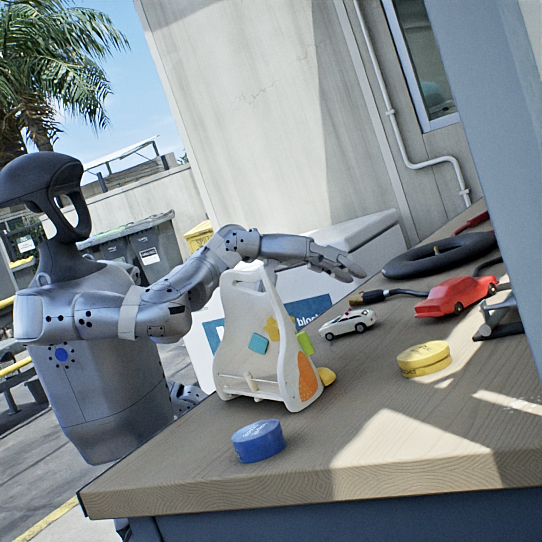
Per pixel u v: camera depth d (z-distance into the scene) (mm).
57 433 5448
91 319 1134
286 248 1271
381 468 797
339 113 3643
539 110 589
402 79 3469
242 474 884
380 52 3481
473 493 785
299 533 898
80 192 1336
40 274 1250
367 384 1045
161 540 1000
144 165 12691
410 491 789
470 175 3447
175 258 10213
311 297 3238
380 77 3483
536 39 625
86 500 1010
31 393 6645
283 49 3683
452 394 907
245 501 890
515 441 736
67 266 1288
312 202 3827
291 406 1022
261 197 3947
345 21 3511
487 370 945
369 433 875
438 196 3537
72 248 1310
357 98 3585
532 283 606
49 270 1285
